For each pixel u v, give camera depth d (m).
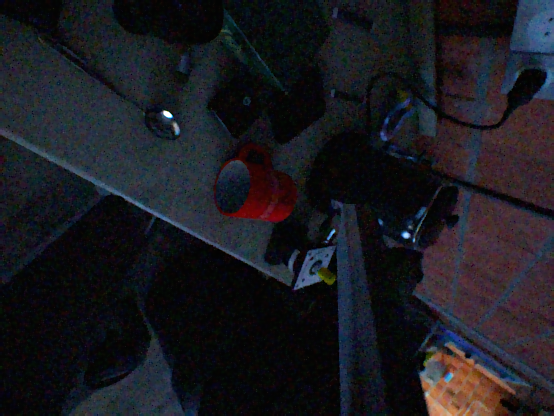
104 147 0.287
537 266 1.021
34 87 0.234
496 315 1.922
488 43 0.497
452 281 1.934
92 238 0.071
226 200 0.401
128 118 0.289
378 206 0.451
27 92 0.233
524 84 0.427
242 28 0.262
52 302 0.060
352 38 0.443
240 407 0.957
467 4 0.468
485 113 0.623
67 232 0.069
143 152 0.314
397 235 0.451
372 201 0.456
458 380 7.534
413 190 0.421
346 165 0.489
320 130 0.492
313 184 0.521
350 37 0.439
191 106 0.326
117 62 0.263
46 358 0.059
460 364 7.663
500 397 7.020
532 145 0.612
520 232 0.914
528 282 1.177
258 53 0.283
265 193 0.359
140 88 0.284
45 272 0.060
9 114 0.232
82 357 0.069
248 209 0.353
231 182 0.409
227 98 0.336
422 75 0.593
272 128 0.420
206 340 1.136
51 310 0.060
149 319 1.469
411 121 0.699
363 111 0.549
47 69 0.234
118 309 1.361
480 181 0.831
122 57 0.263
